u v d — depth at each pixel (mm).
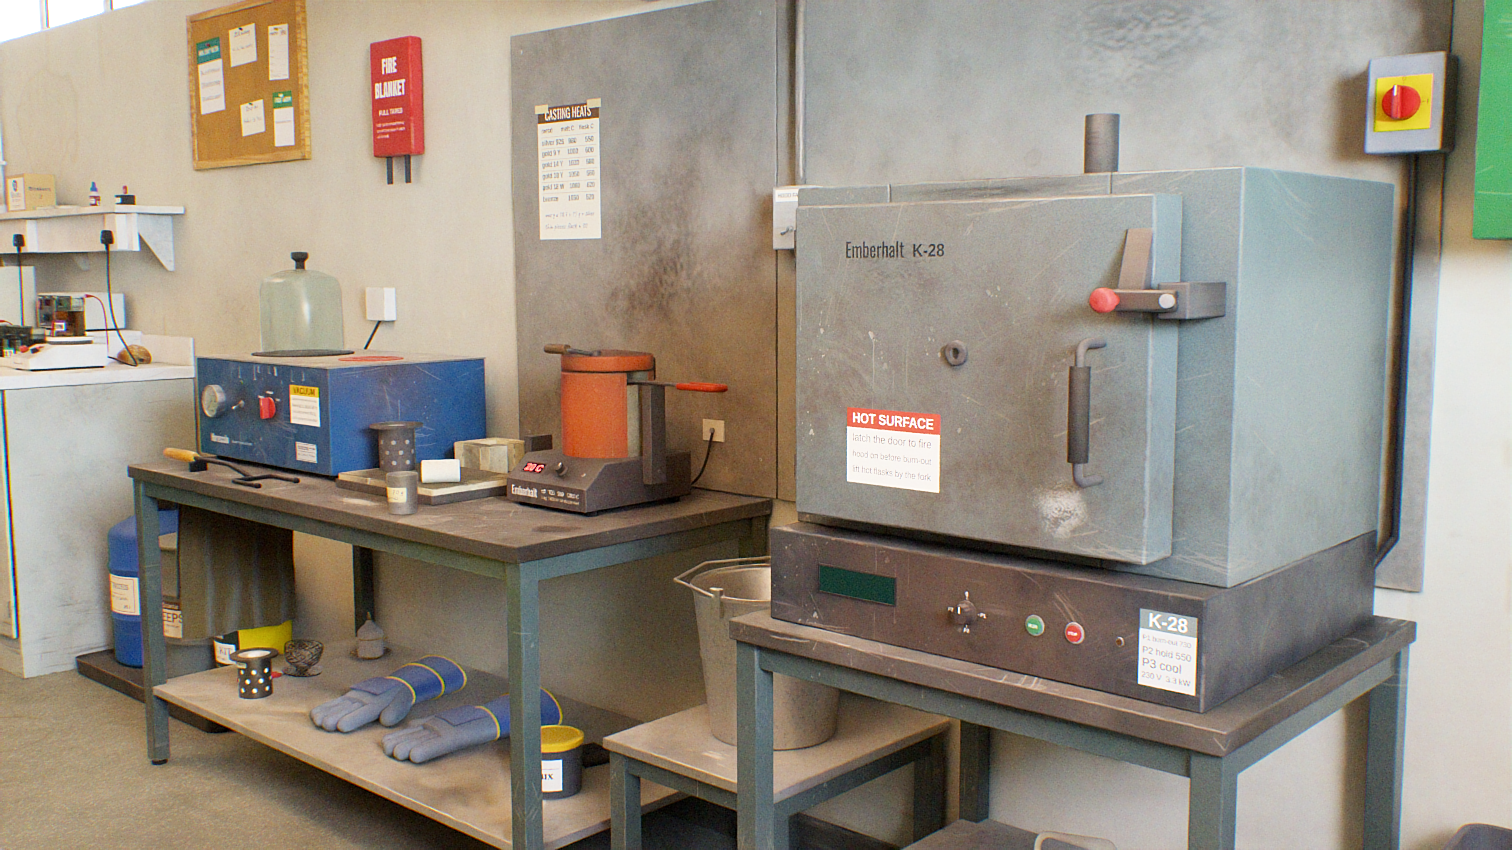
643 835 2995
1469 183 1918
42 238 4767
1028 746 2476
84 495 4233
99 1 4934
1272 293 1652
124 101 4634
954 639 1818
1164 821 2311
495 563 2432
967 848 2391
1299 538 1773
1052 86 2319
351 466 3092
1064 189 1721
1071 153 2306
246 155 4105
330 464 3057
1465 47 1906
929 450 1800
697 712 2619
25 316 4943
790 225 2661
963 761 2506
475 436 3334
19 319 4929
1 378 4031
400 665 3571
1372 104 1919
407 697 3155
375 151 3603
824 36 2630
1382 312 1937
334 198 3831
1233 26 2106
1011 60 2366
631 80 2990
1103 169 1968
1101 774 2382
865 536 1948
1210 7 2128
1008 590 1756
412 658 3634
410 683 3212
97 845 2952
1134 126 2227
